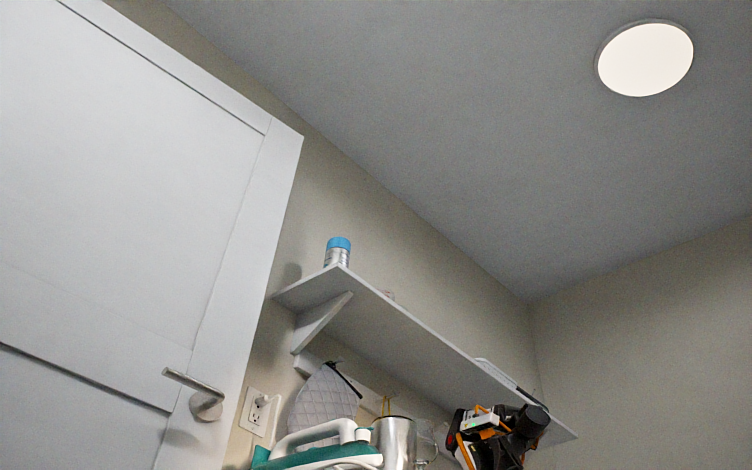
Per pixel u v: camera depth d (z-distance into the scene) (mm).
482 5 2150
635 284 2849
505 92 2370
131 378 1175
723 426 2227
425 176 2651
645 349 2606
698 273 2690
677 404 2377
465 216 2790
